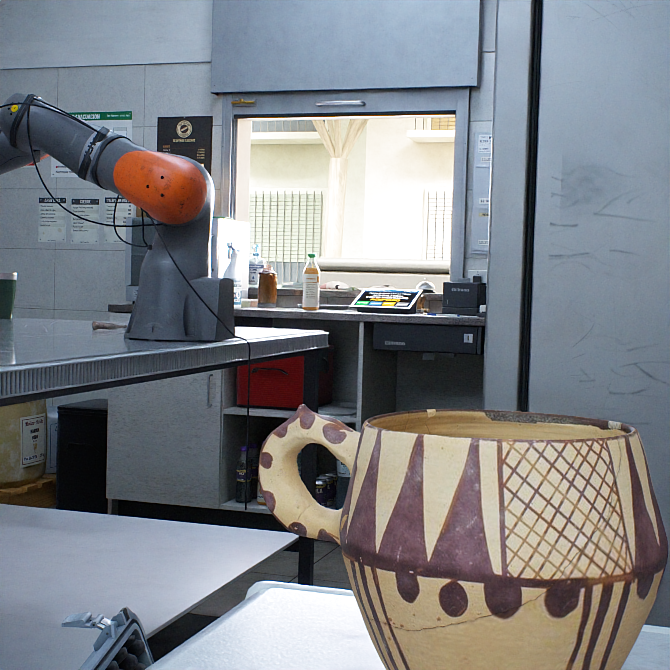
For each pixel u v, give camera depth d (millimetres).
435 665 376
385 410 4548
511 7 1556
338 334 4776
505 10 1558
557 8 1534
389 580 375
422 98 4620
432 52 4549
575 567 357
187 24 4949
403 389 4697
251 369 4423
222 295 2650
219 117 4929
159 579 2874
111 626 1460
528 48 1551
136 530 3421
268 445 447
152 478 4464
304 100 4778
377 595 383
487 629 361
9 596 2685
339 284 5030
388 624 384
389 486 378
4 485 4581
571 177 1537
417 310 4476
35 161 2685
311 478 3384
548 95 1543
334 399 4793
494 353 1581
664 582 1519
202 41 4929
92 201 5136
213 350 2524
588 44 1524
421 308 4554
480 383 4596
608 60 1516
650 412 1517
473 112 4583
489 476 361
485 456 363
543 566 355
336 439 434
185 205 2598
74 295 5186
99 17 5081
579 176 1534
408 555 368
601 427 437
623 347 1524
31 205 5238
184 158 2650
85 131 2689
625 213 1517
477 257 4601
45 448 4780
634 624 380
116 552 3142
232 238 4612
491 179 1574
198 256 2669
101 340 2554
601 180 1525
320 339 3276
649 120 1503
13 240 5275
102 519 3561
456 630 365
